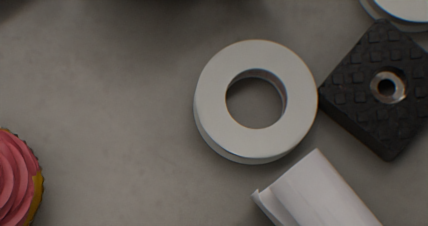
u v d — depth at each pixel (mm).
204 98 555
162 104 573
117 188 568
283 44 575
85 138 571
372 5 573
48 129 572
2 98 575
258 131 552
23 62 577
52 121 573
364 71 554
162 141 570
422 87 551
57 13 580
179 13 578
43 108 574
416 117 550
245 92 572
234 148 551
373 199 564
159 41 577
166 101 573
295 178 537
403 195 564
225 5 578
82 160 570
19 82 576
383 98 557
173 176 568
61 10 580
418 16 557
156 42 577
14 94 575
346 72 554
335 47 574
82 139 571
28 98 575
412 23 570
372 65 554
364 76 553
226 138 552
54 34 578
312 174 536
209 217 565
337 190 536
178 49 576
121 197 567
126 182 568
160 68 575
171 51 576
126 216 566
